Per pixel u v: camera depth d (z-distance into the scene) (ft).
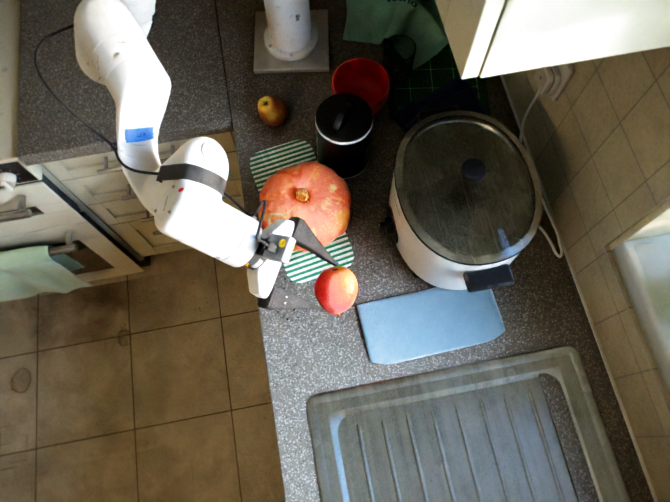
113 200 4.830
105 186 4.622
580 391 3.129
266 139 3.777
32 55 4.070
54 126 3.840
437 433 3.069
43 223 4.711
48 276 5.228
